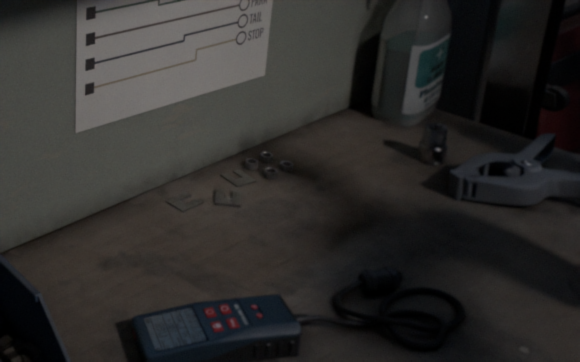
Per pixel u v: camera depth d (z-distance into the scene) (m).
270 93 0.980
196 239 0.806
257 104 0.971
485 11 1.348
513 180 0.841
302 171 0.933
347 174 0.923
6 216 0.780
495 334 0.665
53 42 0.750
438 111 1.079
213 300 0.674
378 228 0.815
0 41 0.713
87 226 0.835
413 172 0.923
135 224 0.836
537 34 1.043
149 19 0.816
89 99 0.799
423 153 0.940
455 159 0.950
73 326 0.686
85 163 0.824
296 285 0.731
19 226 0.795
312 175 0.923
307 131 1.033
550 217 0.827
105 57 0.795
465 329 0.671
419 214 0.838
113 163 0.849
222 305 0.665
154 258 0.777
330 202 0.866
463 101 1.405
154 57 0.837
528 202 0.835
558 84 1.410
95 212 0.855
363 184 0.900
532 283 0.727
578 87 1.465
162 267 0.762
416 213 0.840
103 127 0.824
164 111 0.873
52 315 0.701
